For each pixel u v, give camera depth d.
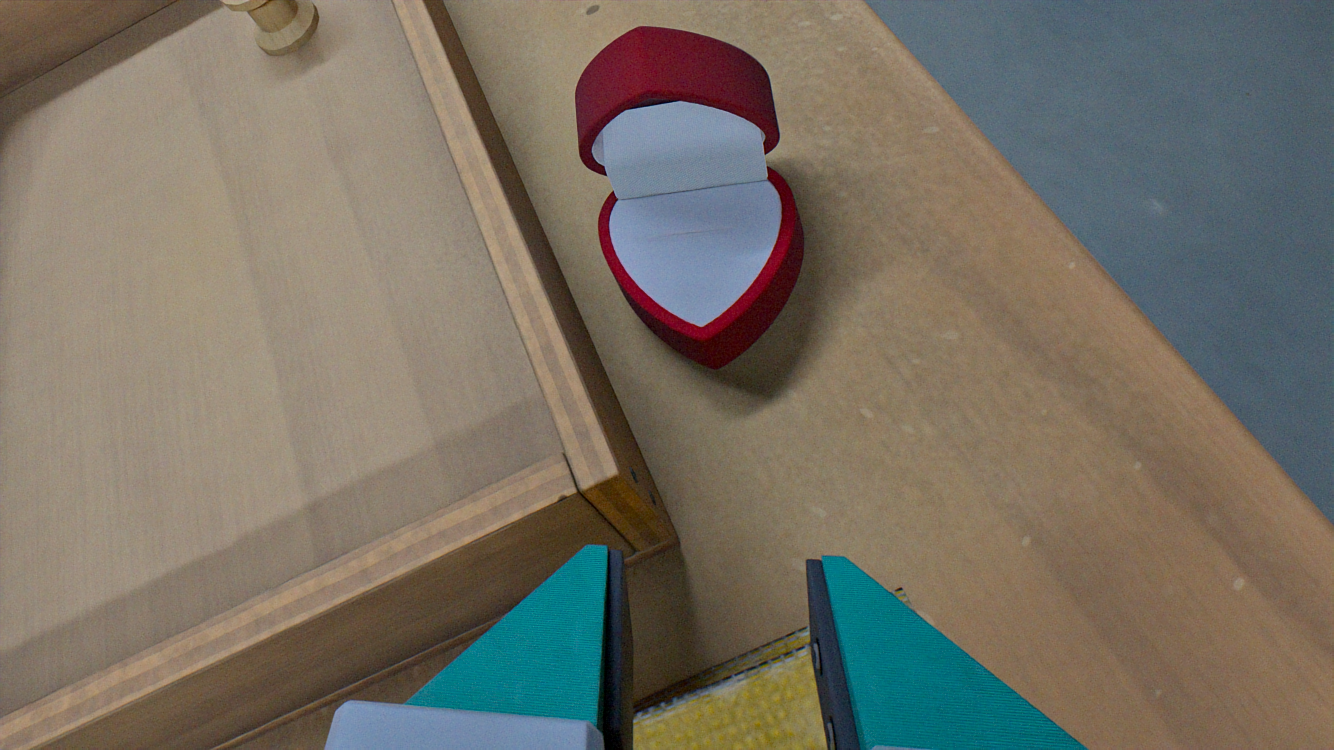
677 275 0.249
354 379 0.283
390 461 0.265
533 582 0.223
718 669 0.214
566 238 0.289
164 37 0.410
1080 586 0.199
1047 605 0.199
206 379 0.303
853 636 0.124
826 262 0.256
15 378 0.334
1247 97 1.046
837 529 0.221
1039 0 1.201
